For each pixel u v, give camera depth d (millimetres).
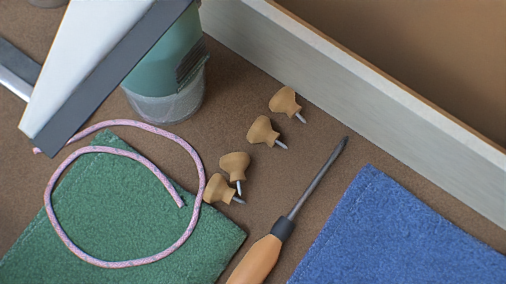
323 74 650
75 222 678
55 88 384
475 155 598
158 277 663
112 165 693
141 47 397
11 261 664
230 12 663
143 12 402
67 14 406
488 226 693
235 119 720
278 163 708
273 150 711
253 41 687
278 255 667
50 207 676
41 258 668
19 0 753
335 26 855
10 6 751
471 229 692
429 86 832
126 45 398
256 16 635
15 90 712
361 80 612
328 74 644
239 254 683
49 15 749
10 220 689
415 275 669
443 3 681
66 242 668
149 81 597
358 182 695
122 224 679
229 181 702
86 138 712
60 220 678
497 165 590
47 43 740
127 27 398
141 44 398
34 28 744
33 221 680
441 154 638
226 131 716
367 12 782
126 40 398
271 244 662
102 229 677
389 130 664
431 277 669
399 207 686
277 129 718
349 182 704
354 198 691
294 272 673
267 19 626
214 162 707
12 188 697
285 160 709
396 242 678
